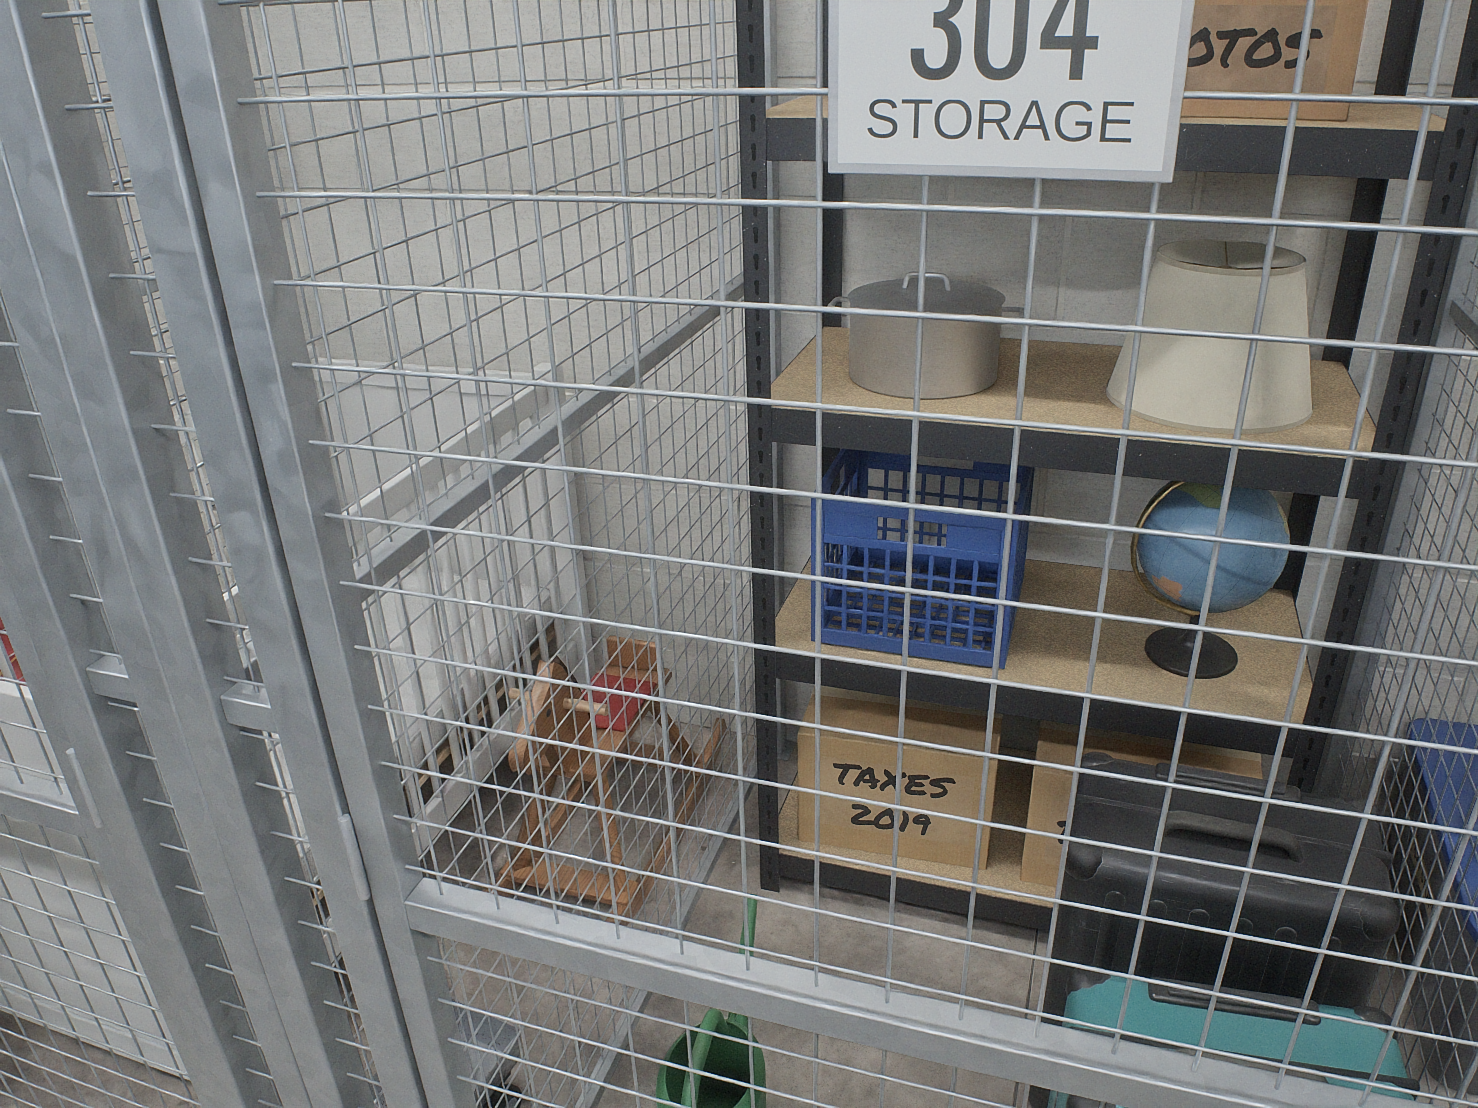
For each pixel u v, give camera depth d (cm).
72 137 62.9
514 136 210.7
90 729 86.3
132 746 89.7
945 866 204.8
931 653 183.0
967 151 47.5
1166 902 135.8
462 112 211.8
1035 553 215.4
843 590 183.2
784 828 215.7
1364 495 145.4
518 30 52.1
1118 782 149.9
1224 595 165.3
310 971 94.4
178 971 99.5
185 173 59.8
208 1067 106.4
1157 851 61.6
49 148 61.7
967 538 171.8
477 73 207.2
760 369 165.4
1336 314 177.7
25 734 128.9
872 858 207.4
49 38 60.5
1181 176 177.1
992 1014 73.0
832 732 200.1
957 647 181.2
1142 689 174.4
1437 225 128.5
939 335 163.7
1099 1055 69.7
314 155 226.4
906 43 46.3
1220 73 134.3
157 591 76.0
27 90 60.3
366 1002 91.2
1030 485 194.0
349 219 230.7
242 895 89.9
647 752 241.5
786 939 203.2
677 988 78.0
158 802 91.0
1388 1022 120.0
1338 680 158.2
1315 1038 118.7
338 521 71.3
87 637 84.2
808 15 184.1
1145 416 158.7
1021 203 187.3
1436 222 128.4
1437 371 173.1
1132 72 44.1
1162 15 42.8
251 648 86.2
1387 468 142.9
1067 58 44.6
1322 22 128.3
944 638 189.1
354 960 88.9
